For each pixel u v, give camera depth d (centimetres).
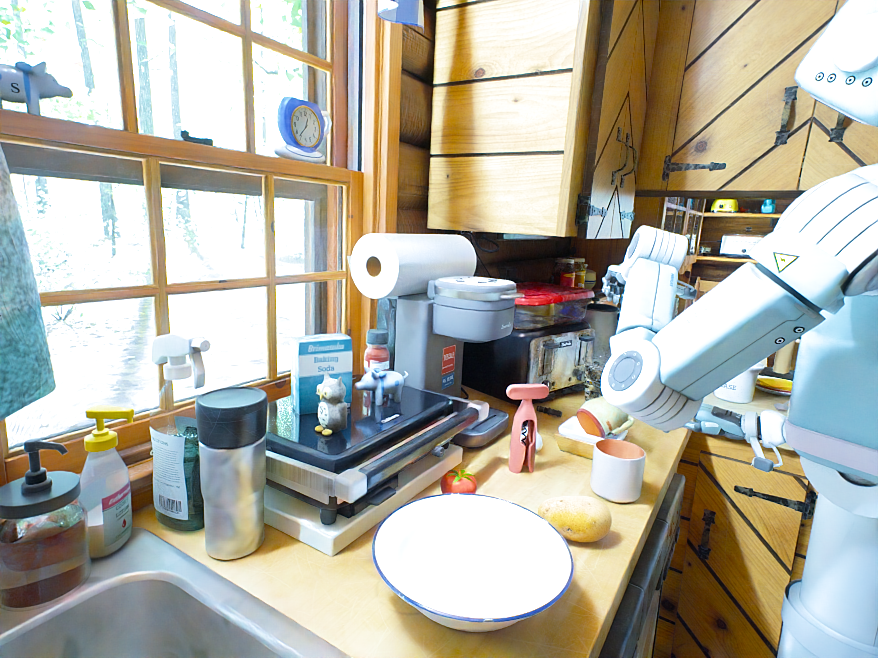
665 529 86.2
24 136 63.3
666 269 65.2
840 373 52.5
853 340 52.2
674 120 145.2
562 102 107.3
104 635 62.1
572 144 107.4
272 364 99.7
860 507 53.7
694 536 134.5
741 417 74.8
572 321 137.9
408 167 120.9
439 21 119.4
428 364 104.0
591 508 72.3
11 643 54.7
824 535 59.2
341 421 73.7
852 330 52.2
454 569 65.2
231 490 64.2
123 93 75.8
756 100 133.1
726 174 138.5
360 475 63.9
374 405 86.6
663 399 54.2
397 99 110.4
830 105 55.7
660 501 91.5
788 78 129.2
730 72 135.1
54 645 58.0
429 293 103.1
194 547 68.7
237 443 63.1
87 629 60.6
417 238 103.8
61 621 58.2
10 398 55.4
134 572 63.5
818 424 54.4
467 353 135.6
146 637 64.3
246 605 58.7
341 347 82.0
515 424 91.5
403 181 120.0
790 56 128.5
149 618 64.1
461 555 67.1
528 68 110.0
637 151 142.8
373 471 66.0
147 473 74.4
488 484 88.3
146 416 80.7
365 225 113.8
